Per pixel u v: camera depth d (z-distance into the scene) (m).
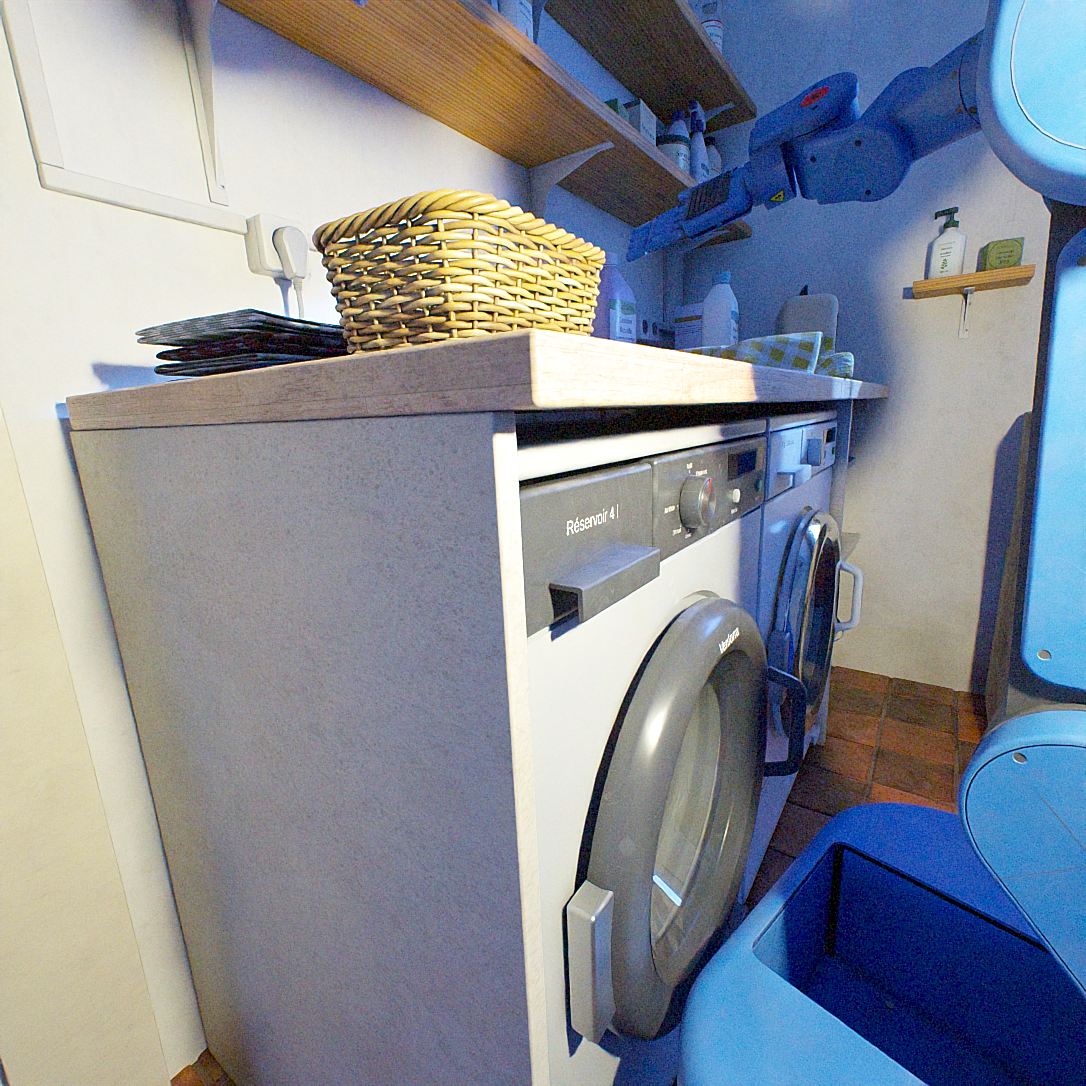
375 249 0.341
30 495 0.597
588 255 0.415
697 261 1.880
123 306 0.647
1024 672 0.370
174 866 0.724
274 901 0.559
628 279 1.608
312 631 0.412
